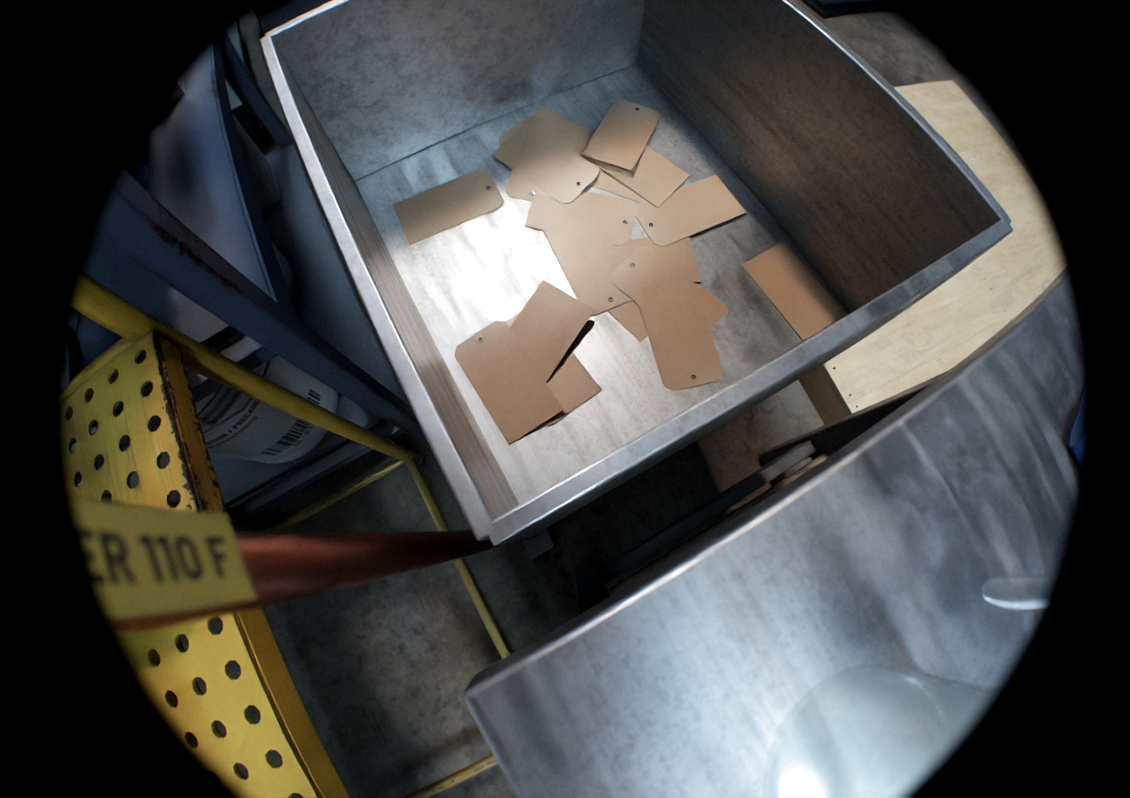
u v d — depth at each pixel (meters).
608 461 0.229
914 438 0.212
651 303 0.472
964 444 0.211
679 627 0.190
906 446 0.211
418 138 0.512
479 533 0.220
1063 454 0.209
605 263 0.484
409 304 0.405
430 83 0.456
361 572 0.161
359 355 0.971
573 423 0.440
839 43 0.318
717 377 0.451
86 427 0.301
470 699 0.182
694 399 0.446
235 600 0.088
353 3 0.341
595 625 0.191
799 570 0.196
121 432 0.300
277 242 1.052
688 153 0.528
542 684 0.184
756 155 0.474
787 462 0.801
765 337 0.464
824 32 0.322
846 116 0.351
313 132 0.324
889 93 0.304
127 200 0.268
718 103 0.481
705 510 0.779
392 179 0.518
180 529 0.083
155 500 0.287
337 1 0.334
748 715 0.180
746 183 0.513
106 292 0.277
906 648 0.186
